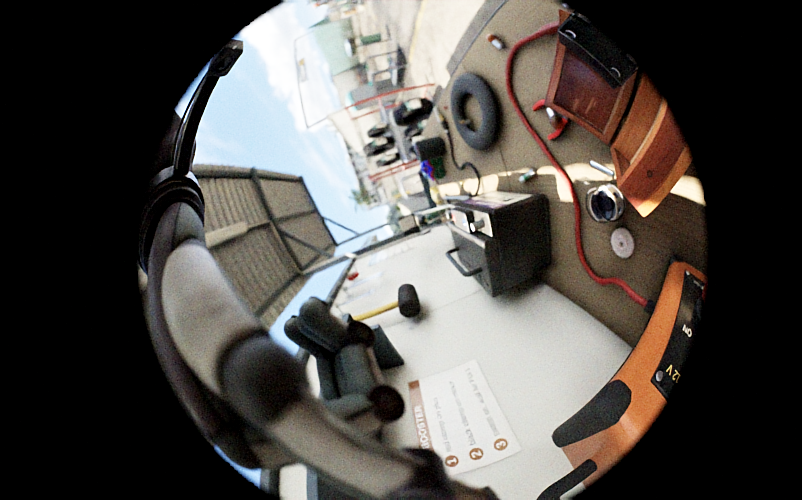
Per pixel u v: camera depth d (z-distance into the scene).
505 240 0.309
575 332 0.232
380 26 1.759
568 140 0.181
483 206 0.343
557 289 0.349
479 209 0.325
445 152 0.724
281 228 1.210
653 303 0.070
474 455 0.121
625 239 0.135
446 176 0.856
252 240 0.911
